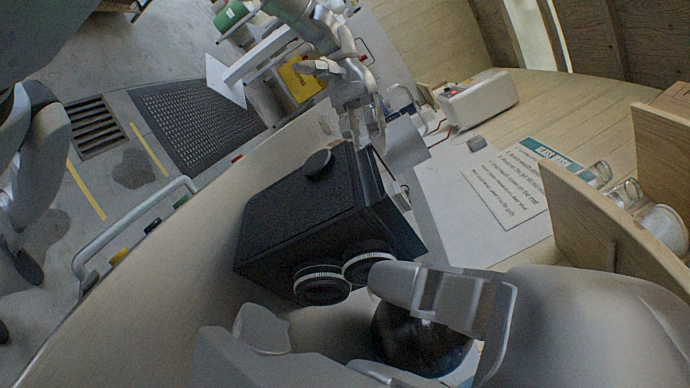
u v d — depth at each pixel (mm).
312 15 369
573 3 1063
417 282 118
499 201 878
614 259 299
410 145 840
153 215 1027
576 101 1074
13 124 139
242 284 200
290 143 418
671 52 534
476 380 57
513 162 1010
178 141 1348
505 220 787
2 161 141
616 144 691
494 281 87
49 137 224
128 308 112
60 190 656
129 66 1172
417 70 2738
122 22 1184
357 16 2542
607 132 767
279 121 2519
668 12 441
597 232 349
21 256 413
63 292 539
